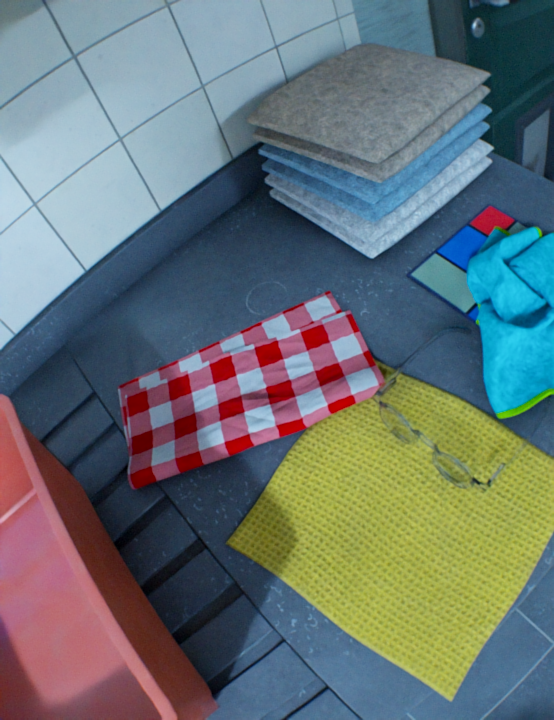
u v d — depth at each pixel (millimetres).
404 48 728
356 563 404
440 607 362
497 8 794
